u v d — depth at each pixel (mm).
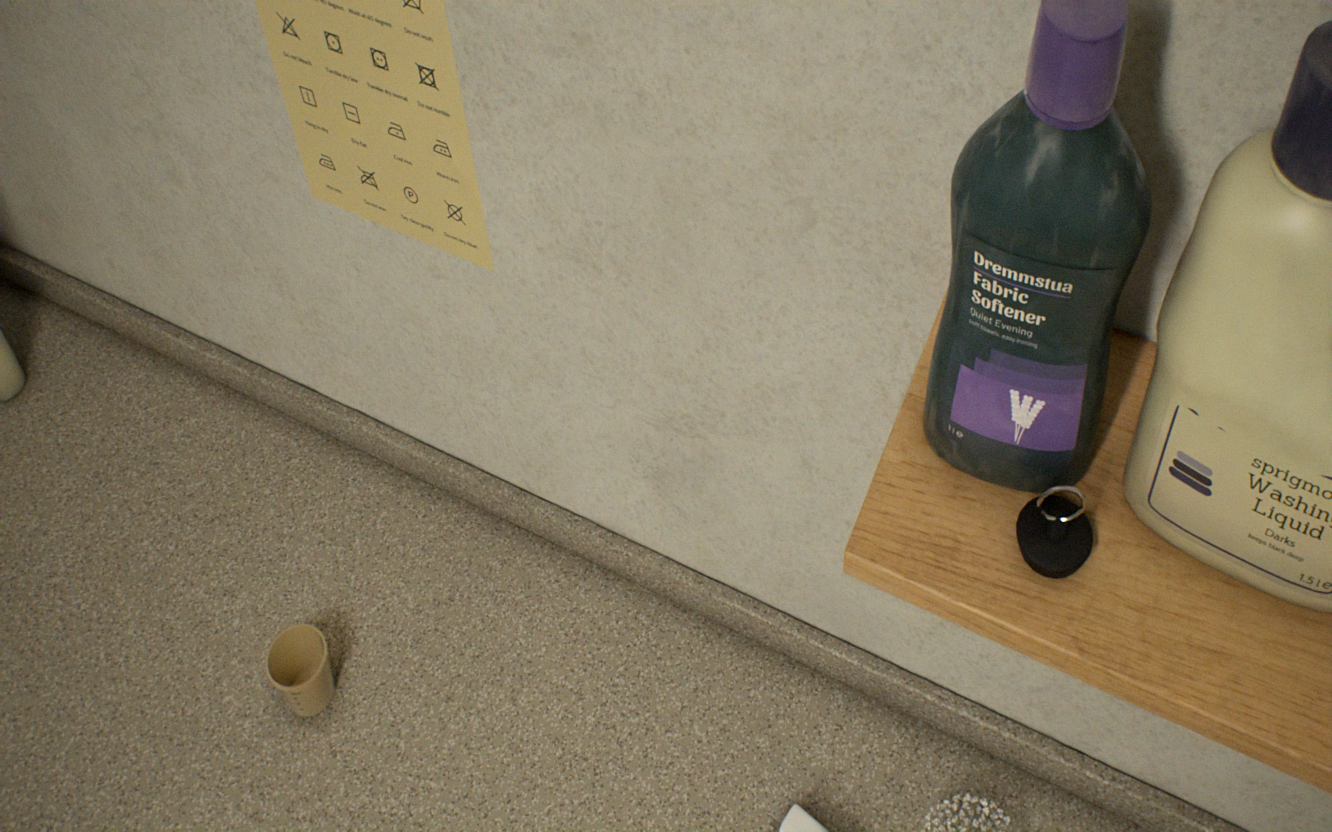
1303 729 705
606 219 1049
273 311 1403
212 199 1321
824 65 851
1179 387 700
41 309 1611
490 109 1034
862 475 1095
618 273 1084
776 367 1062
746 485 1184
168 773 1262
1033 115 645
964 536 782
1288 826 1112
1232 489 715
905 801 1211
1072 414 748
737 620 1301
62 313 1606
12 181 1508
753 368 1076
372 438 1434
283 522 1418
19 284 1632
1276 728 706
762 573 1261
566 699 1285
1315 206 606
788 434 1108
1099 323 707
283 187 1245
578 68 960
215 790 1250
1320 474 676
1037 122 643
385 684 1304
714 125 930
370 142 1134
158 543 1411
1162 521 763
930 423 805
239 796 1245
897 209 897
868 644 1249
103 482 1460
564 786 1235
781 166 924
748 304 1031
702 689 1284
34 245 1586
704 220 995
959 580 766
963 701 1218
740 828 1204
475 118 1050
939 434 801
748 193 955
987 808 1144
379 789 1242
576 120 995
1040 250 672
